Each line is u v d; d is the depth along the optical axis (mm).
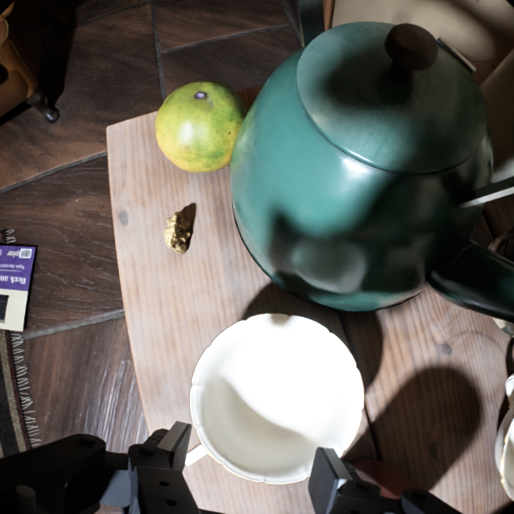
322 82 150
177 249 281
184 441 127
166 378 265
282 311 277
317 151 157
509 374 252
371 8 701
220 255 291
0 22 803
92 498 88
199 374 220
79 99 1272
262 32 1328
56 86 1306
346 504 78
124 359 988
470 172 154
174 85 1260
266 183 184
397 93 142
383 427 248
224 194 306
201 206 304
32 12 1120
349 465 130
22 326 995
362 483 99
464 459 235
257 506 235
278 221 191
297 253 196
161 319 278
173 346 272
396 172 144
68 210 1132
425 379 257
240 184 213
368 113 142
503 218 291
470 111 145
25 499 55
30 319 1030
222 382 244
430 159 140
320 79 151
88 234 1104
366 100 143
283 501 235
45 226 1120
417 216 156
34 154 1209
